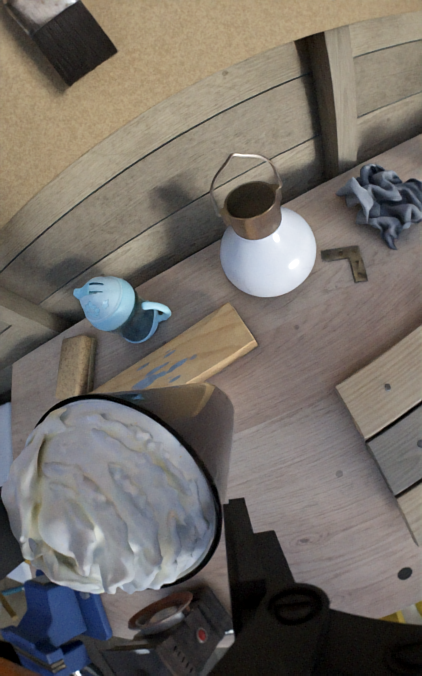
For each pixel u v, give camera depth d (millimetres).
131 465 62
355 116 316
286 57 268
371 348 269
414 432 178
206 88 290
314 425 261
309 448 250
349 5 164
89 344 454
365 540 165
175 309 428
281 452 262
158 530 53
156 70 210
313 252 304
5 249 387
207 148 365
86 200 375
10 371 712
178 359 347
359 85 312
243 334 323
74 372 413
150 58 198
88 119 231
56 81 188
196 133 341
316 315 321
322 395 273
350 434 236
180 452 71
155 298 458
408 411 200
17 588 622
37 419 453
